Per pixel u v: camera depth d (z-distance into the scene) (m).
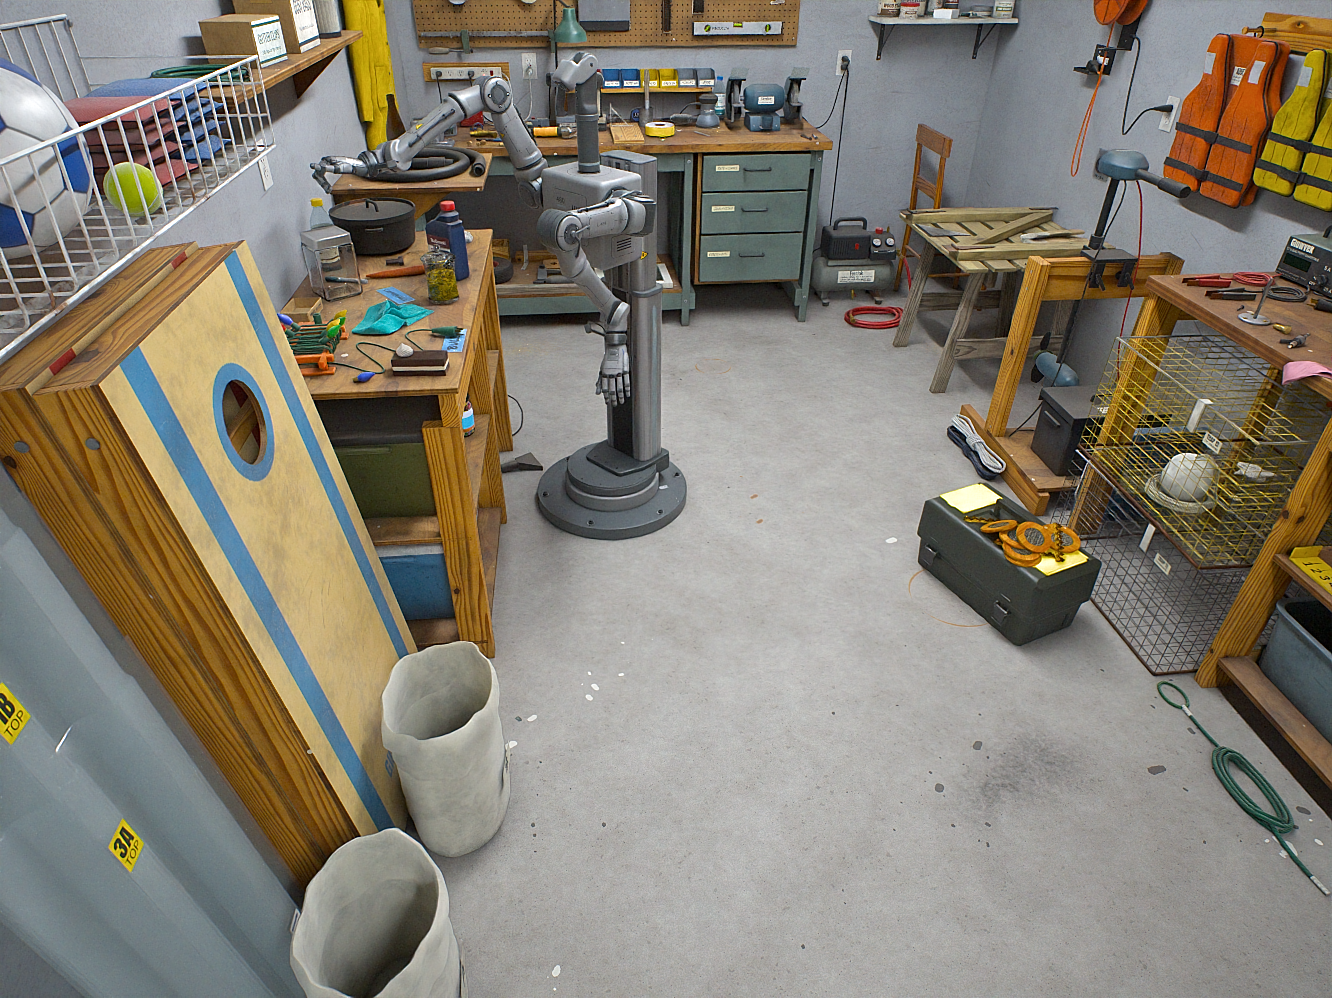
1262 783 1.995
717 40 4.116
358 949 1.554
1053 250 3.334
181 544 1.218
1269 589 2.069
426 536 2.103
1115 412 2.570
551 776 2.025
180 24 1.737
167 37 1.677
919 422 3.491
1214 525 2.875
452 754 1.632
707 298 4.664
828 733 2.136
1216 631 2.451
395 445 2.008
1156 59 3.126
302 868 1.686
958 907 1.756
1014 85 4.127
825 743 2.110
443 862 1.838
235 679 1.378
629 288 2.603
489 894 1.777
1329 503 1.925
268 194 2.188
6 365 1.136
